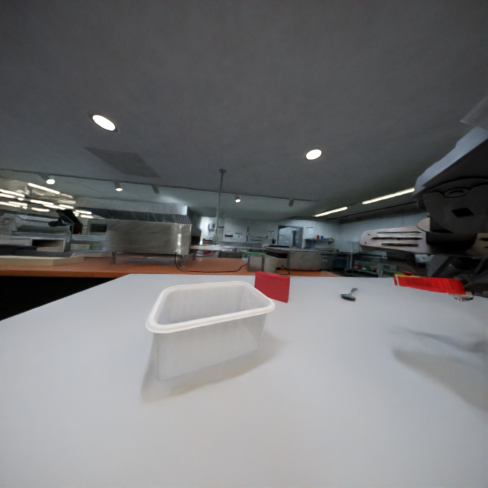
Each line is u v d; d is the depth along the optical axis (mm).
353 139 977
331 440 113
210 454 102
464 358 210
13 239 939
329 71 605
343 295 422
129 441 107
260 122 881
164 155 1291
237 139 1038
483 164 81
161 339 147
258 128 928
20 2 467
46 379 148
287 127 907
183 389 146
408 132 894
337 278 701
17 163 1605
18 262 667
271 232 4778
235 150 1165
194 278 560
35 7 476
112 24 504
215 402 135
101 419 118
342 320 301
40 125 1007
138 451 102
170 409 128
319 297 428
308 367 180
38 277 614
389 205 3212
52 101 816
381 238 203
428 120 805
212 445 107
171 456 100
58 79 696
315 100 729
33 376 150
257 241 4705
